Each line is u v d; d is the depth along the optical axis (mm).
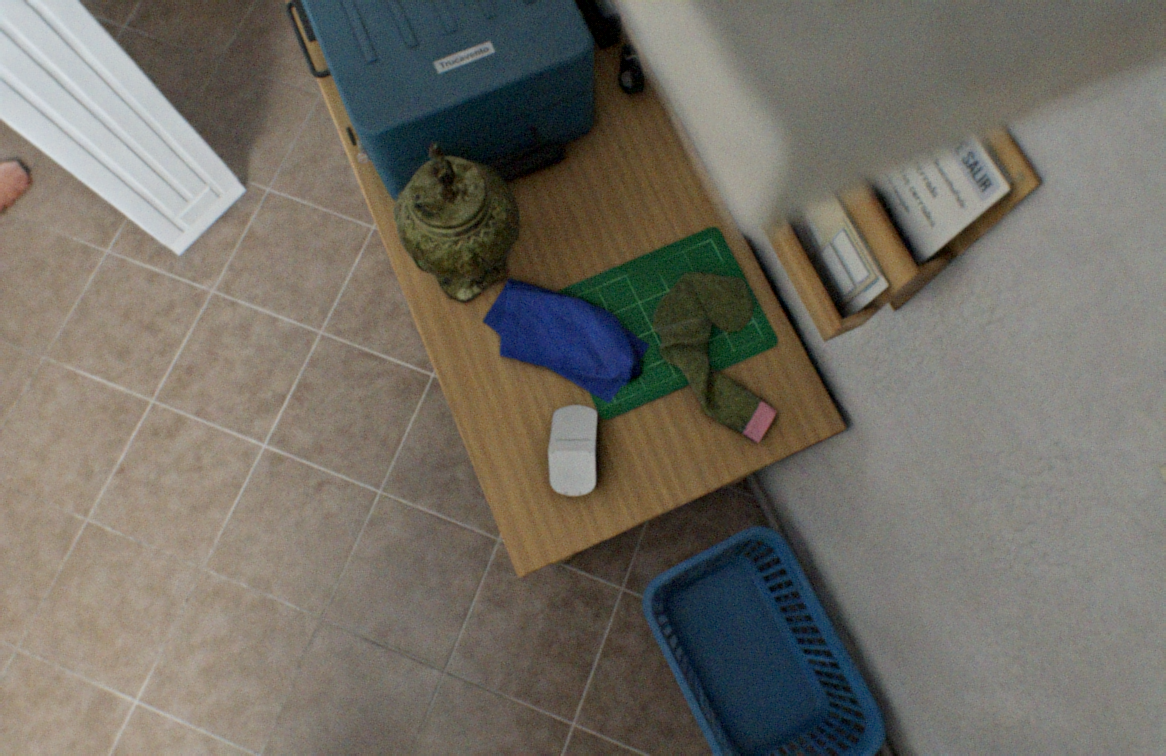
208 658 1830
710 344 1210
